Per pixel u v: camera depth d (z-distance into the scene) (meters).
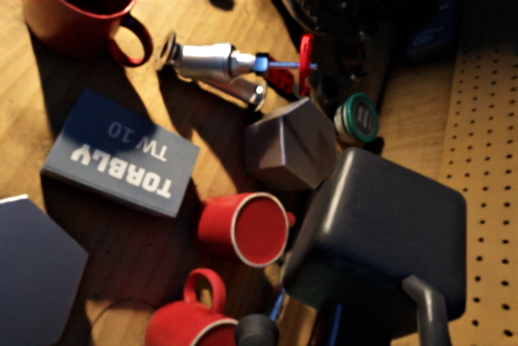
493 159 0.445
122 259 0.343
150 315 0.354
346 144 0.619
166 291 0.369
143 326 0.348
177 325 0.313
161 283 0.366
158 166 0.327
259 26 0.508
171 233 0.380
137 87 0.373
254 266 0.332
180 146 0.345
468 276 0.387
